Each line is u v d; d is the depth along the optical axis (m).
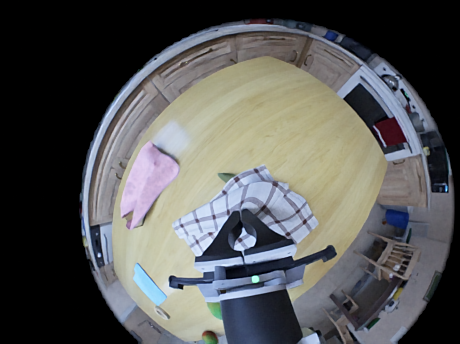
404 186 0.511
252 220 0.122
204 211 0.206
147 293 0.192
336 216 0.255
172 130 0.190
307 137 0.234
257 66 0.195
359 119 0.252
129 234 0.184
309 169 0.239
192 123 0.198
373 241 1.184
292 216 0.207
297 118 0.228
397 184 0.591
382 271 0.674
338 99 0.237
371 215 1.135
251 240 0.232
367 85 0.213
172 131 0.191
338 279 1.139
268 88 0.211
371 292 1.001
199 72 0.197
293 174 0.235
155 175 0.160
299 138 0.232
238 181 0.193
